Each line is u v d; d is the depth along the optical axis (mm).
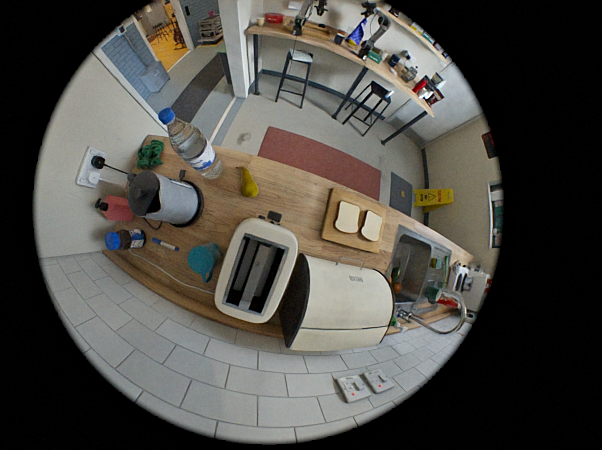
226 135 1483
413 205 1521
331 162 1499
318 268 392
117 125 334
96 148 279
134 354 131
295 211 498
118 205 363
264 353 296
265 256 291
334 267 416
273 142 1490
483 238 472
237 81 1285
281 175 511
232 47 835
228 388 154
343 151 1533
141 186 261
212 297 448
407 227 516
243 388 163
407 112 1259
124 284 317
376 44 674
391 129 1659
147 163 453
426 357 169
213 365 207
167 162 497
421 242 535
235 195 495
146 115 459
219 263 465
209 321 371
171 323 287
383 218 491
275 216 330
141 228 460
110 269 329
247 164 510
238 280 349
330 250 488
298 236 489
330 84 1506
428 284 492
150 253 451
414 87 669
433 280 496
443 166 1200
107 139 315
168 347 203
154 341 197
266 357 280
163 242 449
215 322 378
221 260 467
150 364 132
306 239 489
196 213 461
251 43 941
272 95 1586
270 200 498
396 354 251
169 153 502
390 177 1540
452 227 965
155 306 318
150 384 89
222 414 88
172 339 234
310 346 272
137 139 471
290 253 295
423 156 1626
